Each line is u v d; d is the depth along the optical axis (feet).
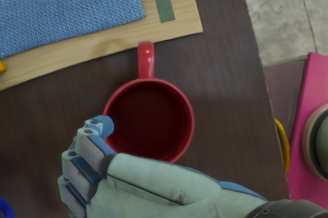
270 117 1.537
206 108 1.490
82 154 0.675
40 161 1.433
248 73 1.483
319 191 3.102
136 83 1.169
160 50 1.411
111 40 1.358
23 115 1.381
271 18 4.684
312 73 2.873
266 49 4.772
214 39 1.432
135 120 1.446
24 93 1.363
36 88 1.367
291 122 3.061
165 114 1.459
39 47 1.317
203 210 0.573
